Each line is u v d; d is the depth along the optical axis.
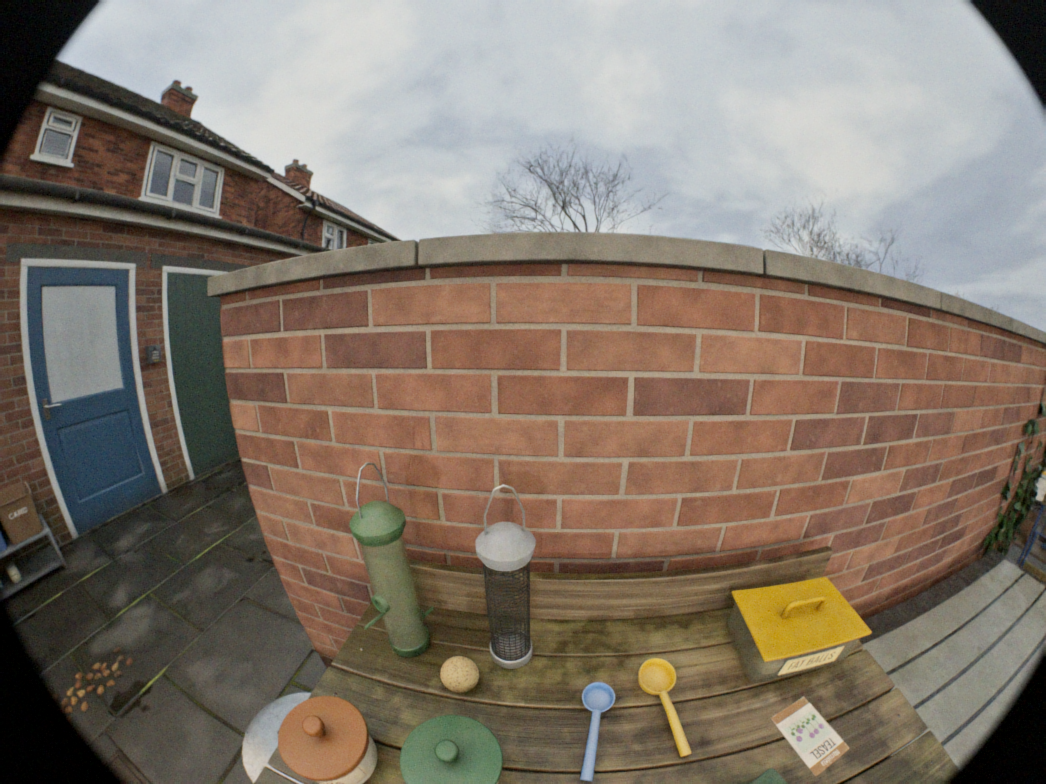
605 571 0.576
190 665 0.627
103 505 1.149
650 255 0.447
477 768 0.201
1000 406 0.430
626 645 0.446
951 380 0.444
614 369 0.508
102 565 0.806
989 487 0.473
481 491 0.564
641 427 0.520
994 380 0.420
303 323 0.530
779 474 0.519
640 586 0.488
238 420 0.584
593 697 0.346
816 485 0.518
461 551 0.591
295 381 0.552
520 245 0.458
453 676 0.349
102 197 0.920
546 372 0.518
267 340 0.542
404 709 0.313
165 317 1.835
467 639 0.463
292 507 0.611
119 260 1.293
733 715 0.277
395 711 0.306
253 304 0.531
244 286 0.499
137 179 2.417
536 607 0.509
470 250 0.464
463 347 0.517
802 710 0.243
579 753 0.262
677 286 0.479
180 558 1.187
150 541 1.200
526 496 0.559
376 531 0.361
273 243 3.004
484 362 0.519
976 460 0.466
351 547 0.614
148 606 0.773
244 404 0.575
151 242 1.567
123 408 1.446
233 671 0.706
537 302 0.497
